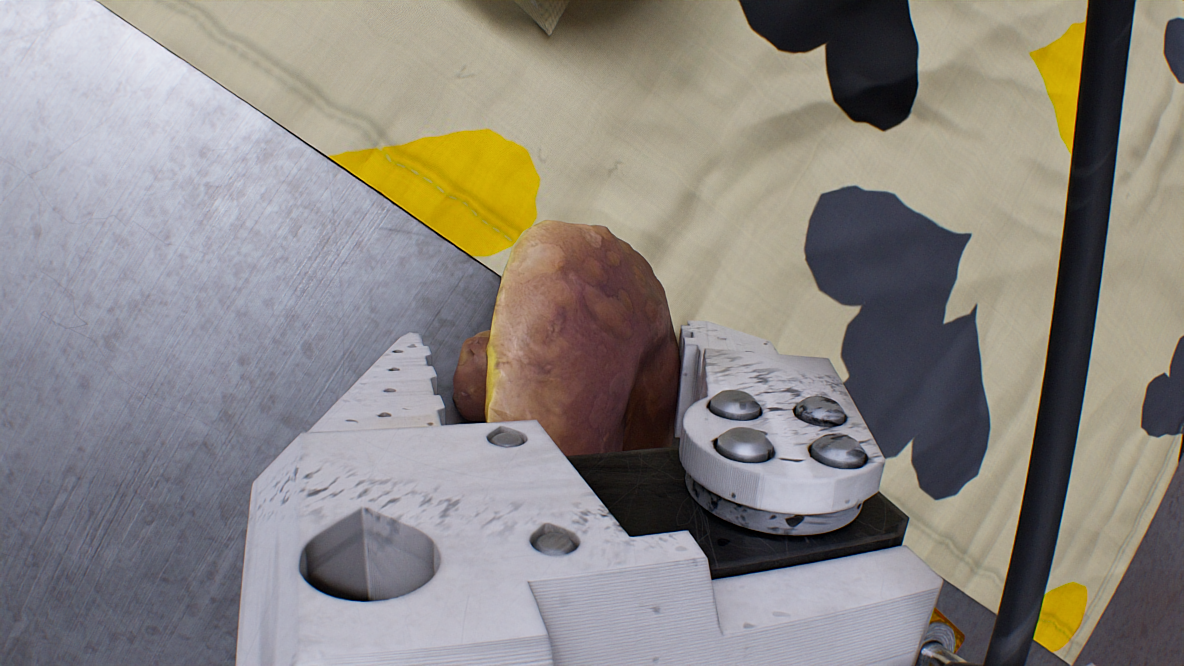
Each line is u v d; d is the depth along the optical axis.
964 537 0.211
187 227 0.148
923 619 0.074
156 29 0.141
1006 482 0.213
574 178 0.168
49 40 0.135
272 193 0.152
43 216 0.139
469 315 0.166
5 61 0.133
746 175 0.179
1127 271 0.222
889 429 0.198
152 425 0.150
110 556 0.149
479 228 0.164
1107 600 0.237
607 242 0.141
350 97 0.154
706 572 0.071
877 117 0.189
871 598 0.074
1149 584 0.245
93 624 0.148
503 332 0.125
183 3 0.142
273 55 0.149
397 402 0.116
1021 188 0.205
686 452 0.087
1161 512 0.242
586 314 0.130
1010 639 0.059
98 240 0.143
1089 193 0.054
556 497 0.080
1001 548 0.216
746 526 0.083
